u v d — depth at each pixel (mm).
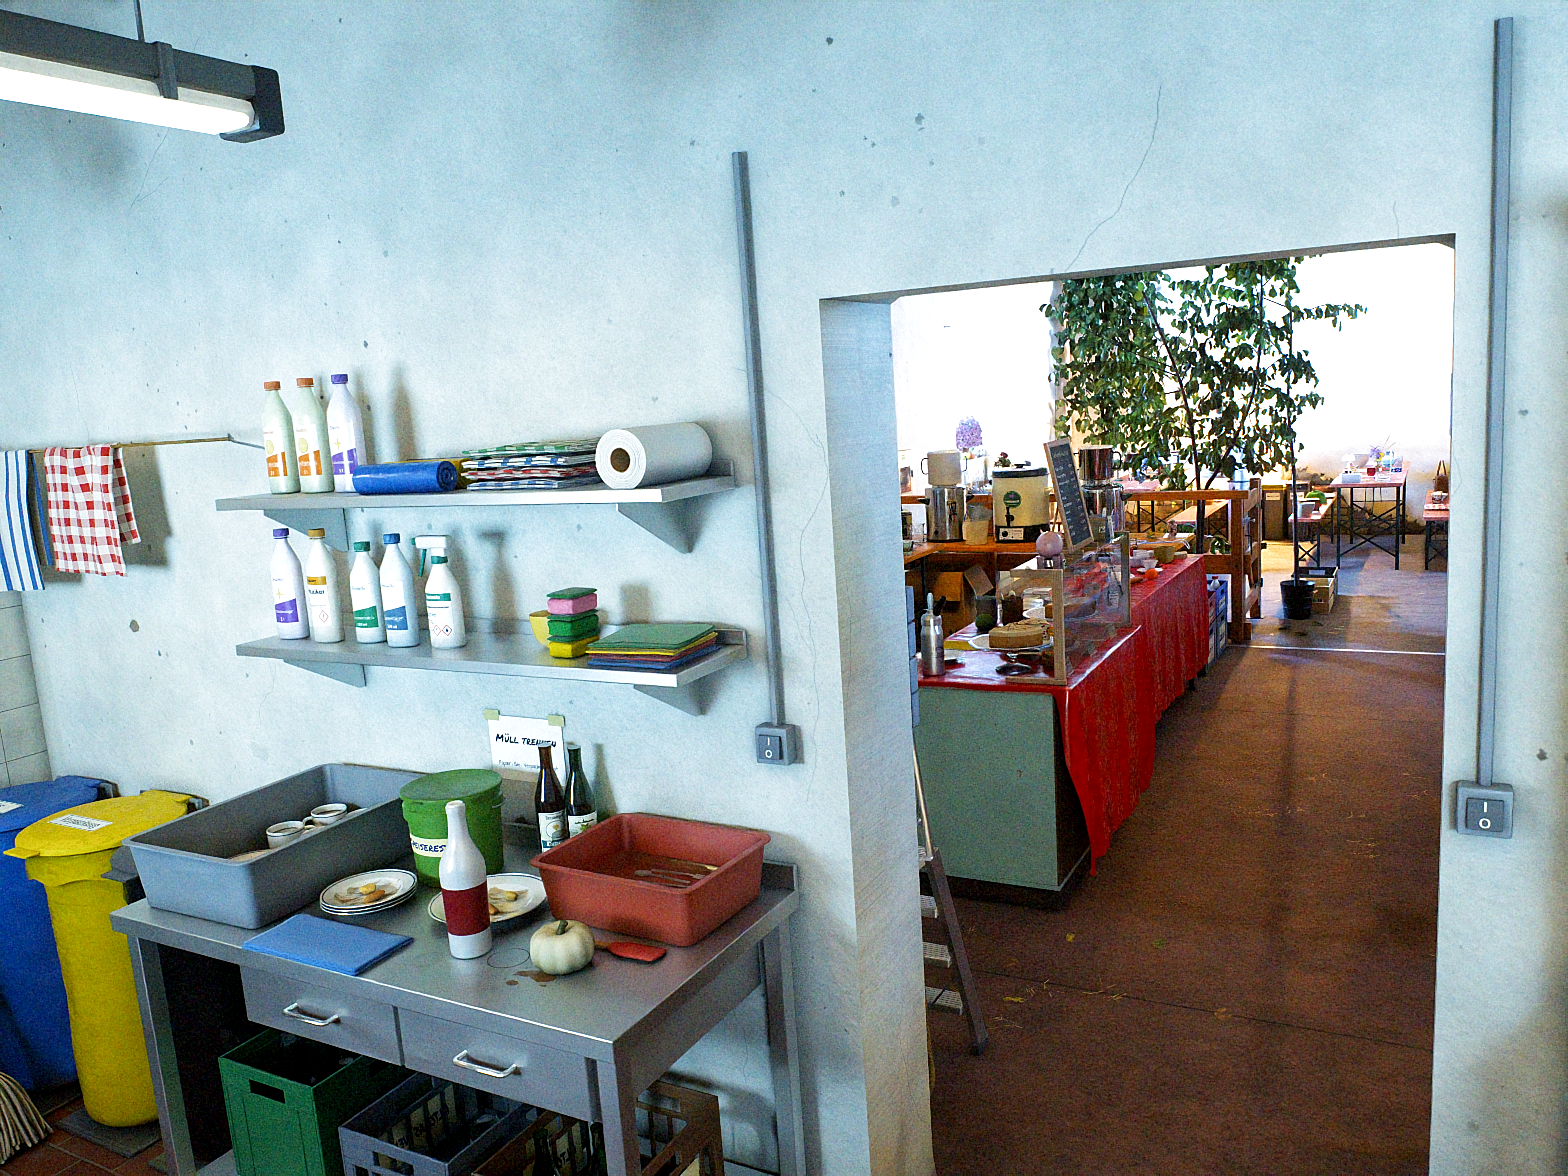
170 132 2875
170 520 3132
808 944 2394
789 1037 2388
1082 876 4392
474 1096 2874
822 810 2323
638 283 2314
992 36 1914
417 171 2528
